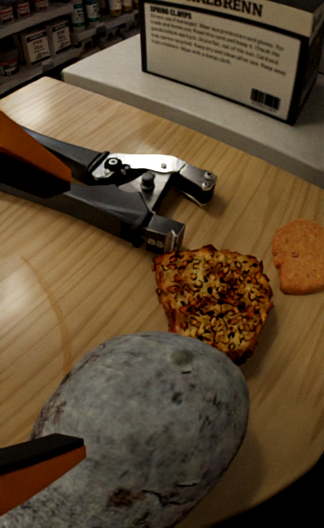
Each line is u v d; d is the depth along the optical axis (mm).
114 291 196
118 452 70
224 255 177
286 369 134
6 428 135
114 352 103
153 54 387
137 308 184
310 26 229
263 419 116
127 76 410
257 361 143
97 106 362
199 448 68
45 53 1721
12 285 207
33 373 160
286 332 151
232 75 322
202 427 72
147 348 100
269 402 123
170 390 82
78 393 93
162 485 62
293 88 274
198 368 89
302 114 311
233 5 278
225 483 94
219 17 297
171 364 91
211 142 292
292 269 176
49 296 198
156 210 232
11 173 75
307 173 259
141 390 84
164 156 256
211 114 327
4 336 179
